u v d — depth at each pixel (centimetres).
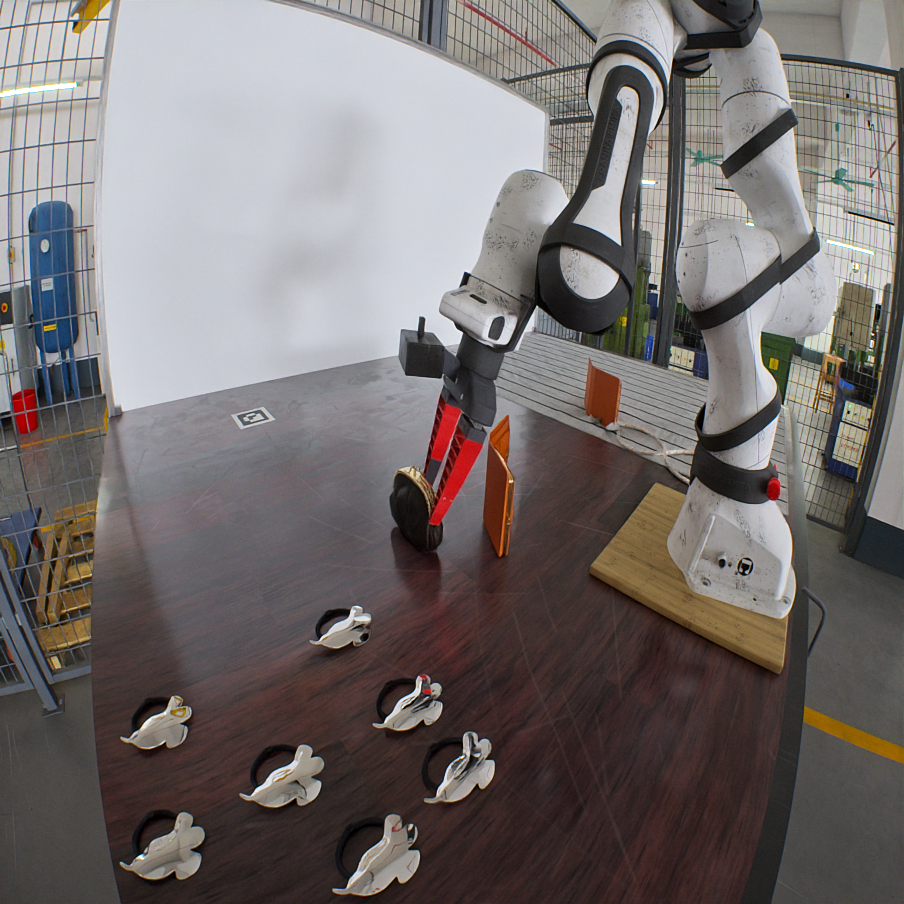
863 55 232.7
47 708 67.5
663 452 81.7
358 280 128.3
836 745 74.5
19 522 114.4
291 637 37.9
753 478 41.3
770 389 39.6
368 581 47.6
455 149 147.1
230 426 82.0
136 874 12.2
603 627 42.0
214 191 89.5
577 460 80.9
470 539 57.1
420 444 83.7
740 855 16.2
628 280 35.2
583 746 28.9
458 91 142.3
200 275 91.3
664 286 263.1
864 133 433.2
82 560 136.1
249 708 29.1
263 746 26.1
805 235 35.5
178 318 88.7
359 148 118.6
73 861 35.8
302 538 53.2
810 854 48.1
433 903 17.3
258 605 40.8
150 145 74.0
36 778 46.8
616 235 35.5
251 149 94.4
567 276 36.2
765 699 28.6
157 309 84.0
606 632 41.3
